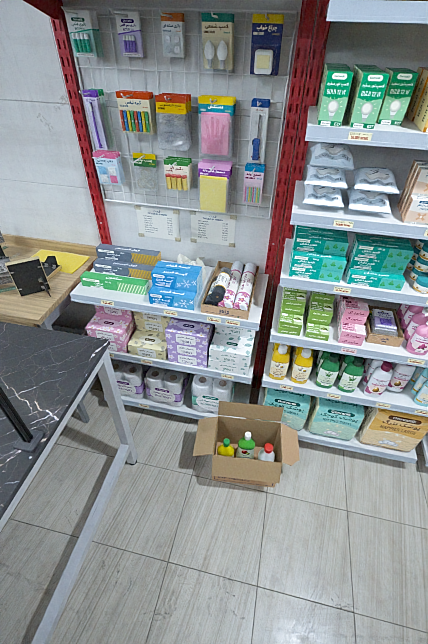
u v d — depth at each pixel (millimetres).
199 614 1383
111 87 1289
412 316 1344
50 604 1224
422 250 1202
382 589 1457
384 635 1346
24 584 1445
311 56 1085
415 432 1634
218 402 1825
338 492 1756
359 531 1622
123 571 1486
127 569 1491
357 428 1712
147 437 1966
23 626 1345
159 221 1617
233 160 1366
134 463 1817
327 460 1883
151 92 1244
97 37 1160
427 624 1374
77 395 1094
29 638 1319
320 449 1931
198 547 1559
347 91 879
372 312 1444
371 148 1237
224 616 1380
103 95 1280
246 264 1602
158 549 1550
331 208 1137
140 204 1565
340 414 1668
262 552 1549
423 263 1211
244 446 1727
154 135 1369
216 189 1352
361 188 1042
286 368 1548
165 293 1411
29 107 1404
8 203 1738
